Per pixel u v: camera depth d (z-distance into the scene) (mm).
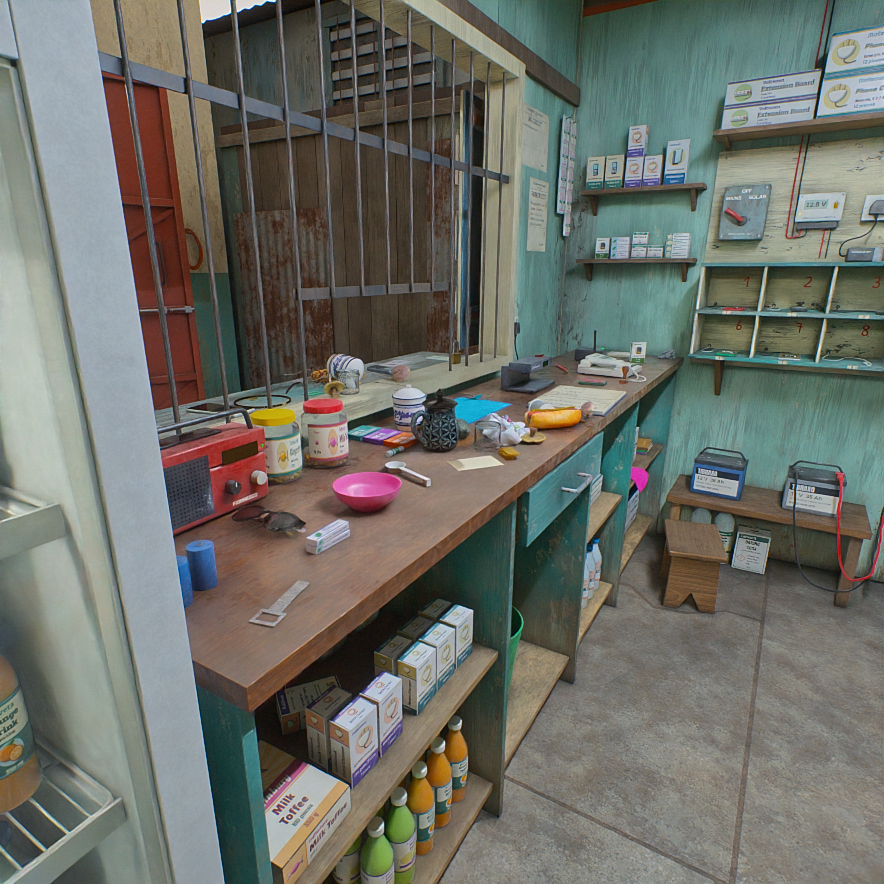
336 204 3589
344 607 710
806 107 2108
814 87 2079
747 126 2207
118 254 413
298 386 1761
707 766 1581
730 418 2618
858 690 1864
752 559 2562
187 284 3463
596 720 1738
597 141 2607
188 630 666
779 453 2552
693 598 2375
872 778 1546
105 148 394
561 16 2347
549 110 2395
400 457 1266
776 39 2197
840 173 2190
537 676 1773
